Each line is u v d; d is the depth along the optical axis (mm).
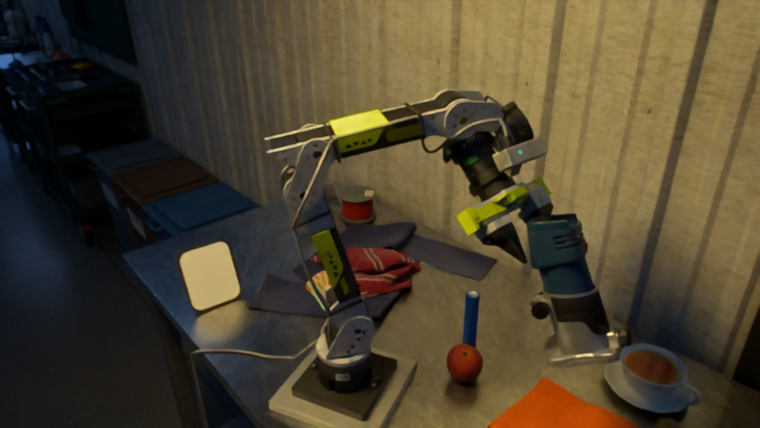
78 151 3168
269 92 2040
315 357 1028
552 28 1054
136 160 2750
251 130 2212
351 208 1531
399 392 947
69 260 3112
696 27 862
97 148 3222
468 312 1007
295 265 1350
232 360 1051
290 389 957
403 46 1406
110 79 3275
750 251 916
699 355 1051
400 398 957
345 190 1572
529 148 753
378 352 1037
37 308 2711
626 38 971
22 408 2132
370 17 1446
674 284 1038
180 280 1301
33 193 3949
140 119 3193
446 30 1259
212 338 1110
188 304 1215
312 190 756
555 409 905
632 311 1117
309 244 1440
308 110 1868
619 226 1097
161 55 2796
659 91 956
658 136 961
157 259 1388
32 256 3160
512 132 793
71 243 3286
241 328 1137
